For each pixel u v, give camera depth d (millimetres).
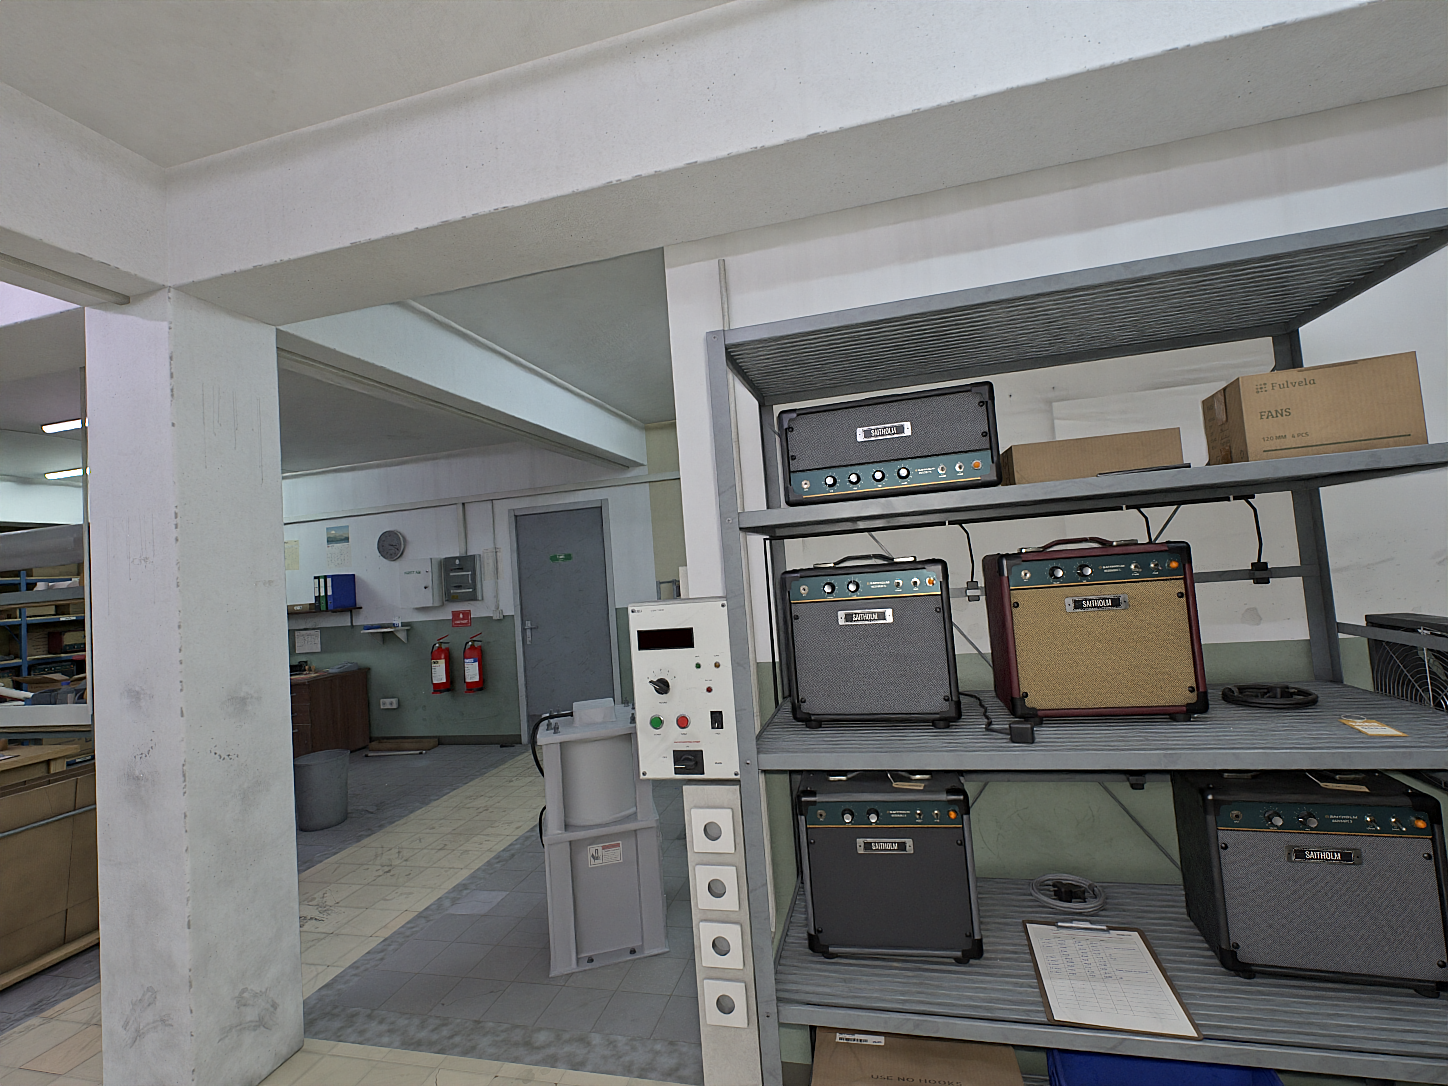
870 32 1389
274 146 1779
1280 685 1281
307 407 4295
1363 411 1073
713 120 1469
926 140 1462
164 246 1855
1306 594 1460
